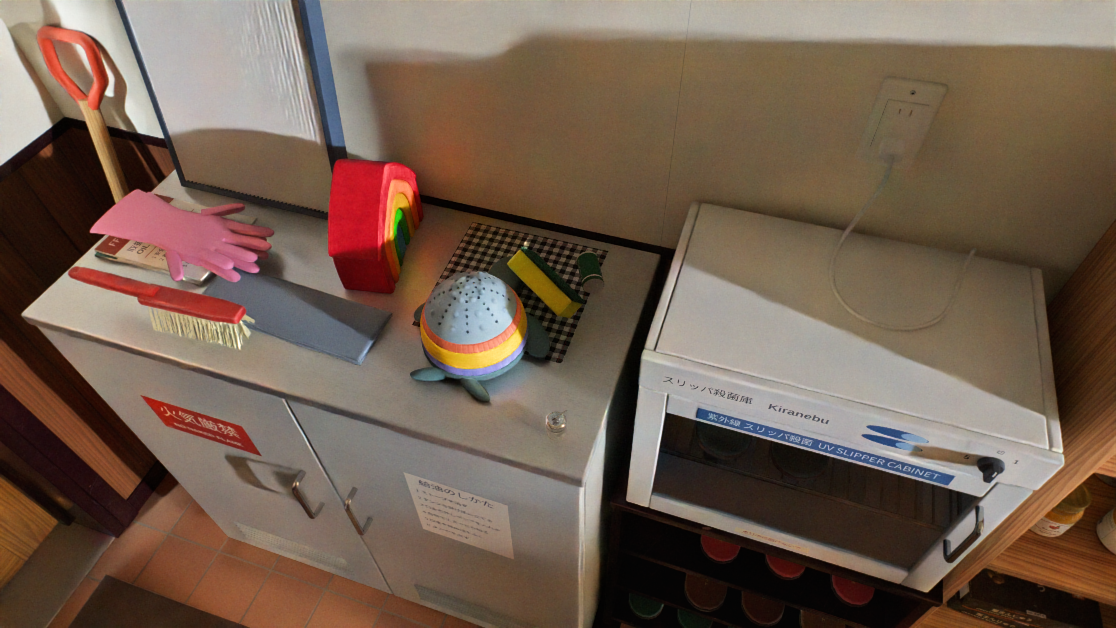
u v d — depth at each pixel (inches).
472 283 38.29
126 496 72.39
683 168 41.03
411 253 46.85
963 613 50.47
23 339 57.86
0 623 67.25
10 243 55.02
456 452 39.03
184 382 44.28
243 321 42.97
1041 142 33.48
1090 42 29.89
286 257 46.88
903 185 37.34
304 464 48.12
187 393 45.47
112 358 45.17
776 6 32.79
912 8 31.05
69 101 55.14
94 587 69.25
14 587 69.34
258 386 40.73
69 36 48.63
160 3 42.60
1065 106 32.00
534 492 39.55
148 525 73.09
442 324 37.93
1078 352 35.08
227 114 46.20
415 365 41.05
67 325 43.62
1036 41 30.48
